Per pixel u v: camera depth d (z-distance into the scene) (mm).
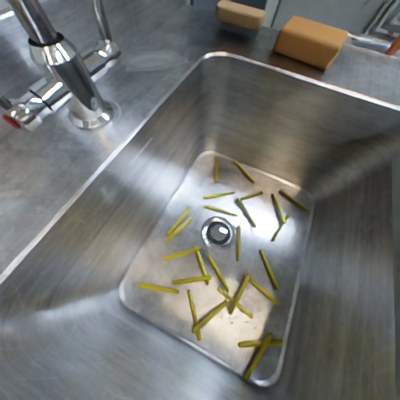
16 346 150
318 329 284
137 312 342
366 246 272
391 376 180
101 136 209
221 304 350
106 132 212
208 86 350
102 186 203
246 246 410
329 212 394
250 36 334
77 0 205
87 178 184
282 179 492
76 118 206
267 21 1328
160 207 405
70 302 225
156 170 311
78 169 188
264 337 337
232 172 499
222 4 310
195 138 432
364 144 325
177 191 462
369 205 302
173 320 341
